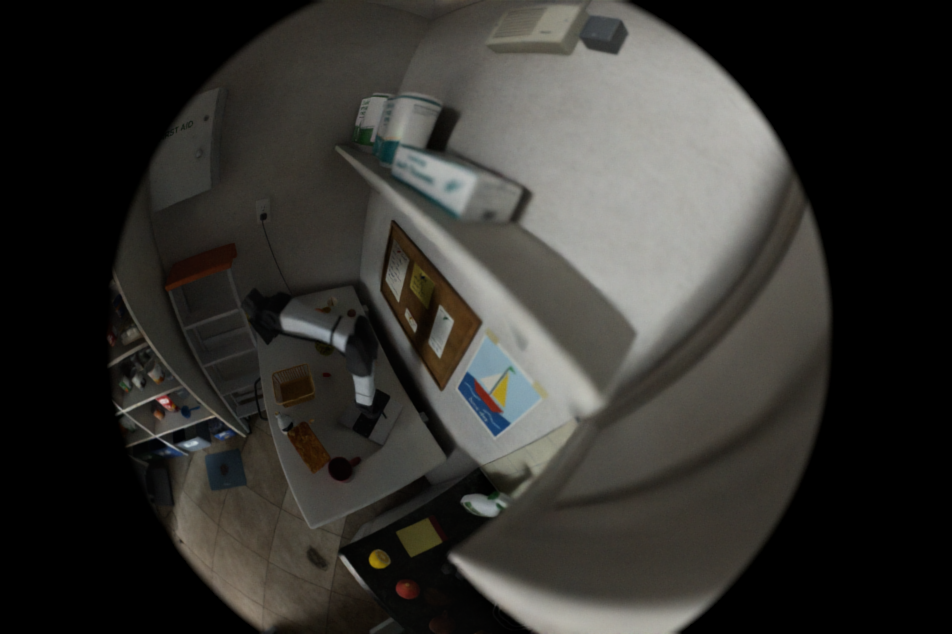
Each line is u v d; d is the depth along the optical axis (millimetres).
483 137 387
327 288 1169
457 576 399
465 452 805
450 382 741
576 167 281
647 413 185
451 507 603
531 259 285
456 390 722
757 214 85
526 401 503
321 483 531
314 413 681
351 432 702
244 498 662
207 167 222
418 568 417
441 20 250
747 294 110
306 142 522
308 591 445
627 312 295
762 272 86
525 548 124
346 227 976
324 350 805
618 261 286
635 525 71
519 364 496
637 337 290
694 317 211
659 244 229
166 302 321
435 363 766
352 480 589
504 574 100
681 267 212
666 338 252
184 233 318
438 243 252
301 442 551
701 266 186
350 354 439
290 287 978
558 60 186
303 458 521
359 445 684
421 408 1009
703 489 53
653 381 237
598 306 276
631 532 66
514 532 160
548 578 75
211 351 629
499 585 91
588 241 314
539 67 219
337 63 302
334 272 1127
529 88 261
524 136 322
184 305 471
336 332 424
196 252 422
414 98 297
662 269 236
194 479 443
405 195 298
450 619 276
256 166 438
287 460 520
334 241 988
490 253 246
